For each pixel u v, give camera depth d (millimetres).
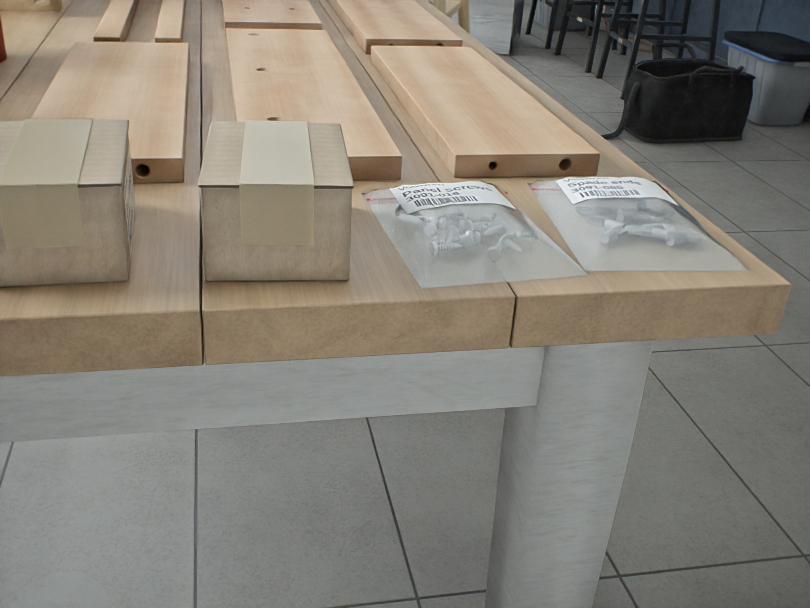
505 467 607
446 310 428
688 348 1925
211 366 481
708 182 2909
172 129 586
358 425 1610
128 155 465
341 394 506
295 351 423
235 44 824
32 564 1269
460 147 584
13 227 398
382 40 885
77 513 1367
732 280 461
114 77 696
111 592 1231
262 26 928
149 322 401
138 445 1524
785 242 2488
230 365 483
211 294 417
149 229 480
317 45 839
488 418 1651
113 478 1445
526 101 698
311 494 1436
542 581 598
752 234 2528
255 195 409
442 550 1338
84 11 1009
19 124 468
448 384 517
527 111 672
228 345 414
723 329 467
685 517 1434
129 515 1370
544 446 540
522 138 609
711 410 1715
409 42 891
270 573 1279
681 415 1694
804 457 1596
